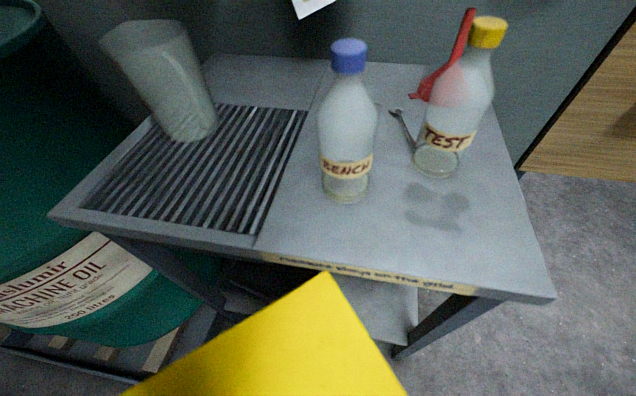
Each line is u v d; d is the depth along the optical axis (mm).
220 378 206
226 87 549
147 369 880
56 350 957
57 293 579
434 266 293
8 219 444
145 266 718
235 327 229
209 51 691
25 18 506
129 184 393
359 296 785
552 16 506
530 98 636
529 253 300
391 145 421
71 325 672
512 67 589
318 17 581
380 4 541
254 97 522
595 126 637
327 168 303
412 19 552
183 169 413
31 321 617
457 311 401
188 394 200
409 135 428
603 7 482
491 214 334
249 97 522
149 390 203
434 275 287
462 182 369
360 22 574
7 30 470
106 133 573
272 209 348
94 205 362
